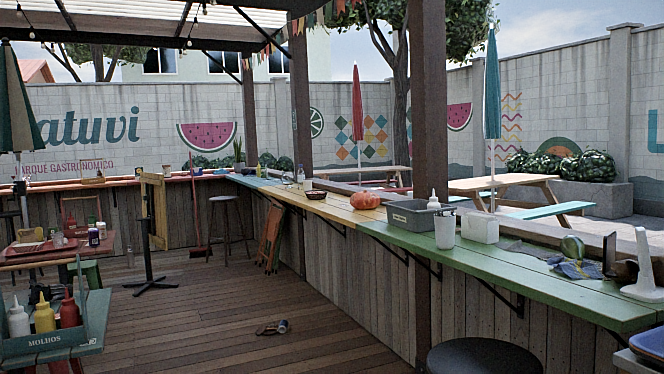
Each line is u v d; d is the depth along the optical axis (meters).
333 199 3.265
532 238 1.795
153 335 3.389
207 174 6.051
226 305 3.948
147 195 4.464
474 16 9.148
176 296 4.230
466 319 2.251
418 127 2.471
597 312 1.124
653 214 6.697
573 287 1.303
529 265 1.530
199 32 5.993
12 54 3.928
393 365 2.811
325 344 3.138
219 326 3.512
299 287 4.338
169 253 5.850
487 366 1.311
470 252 1.726
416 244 1.885
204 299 4.118
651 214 6.725
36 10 4.748
